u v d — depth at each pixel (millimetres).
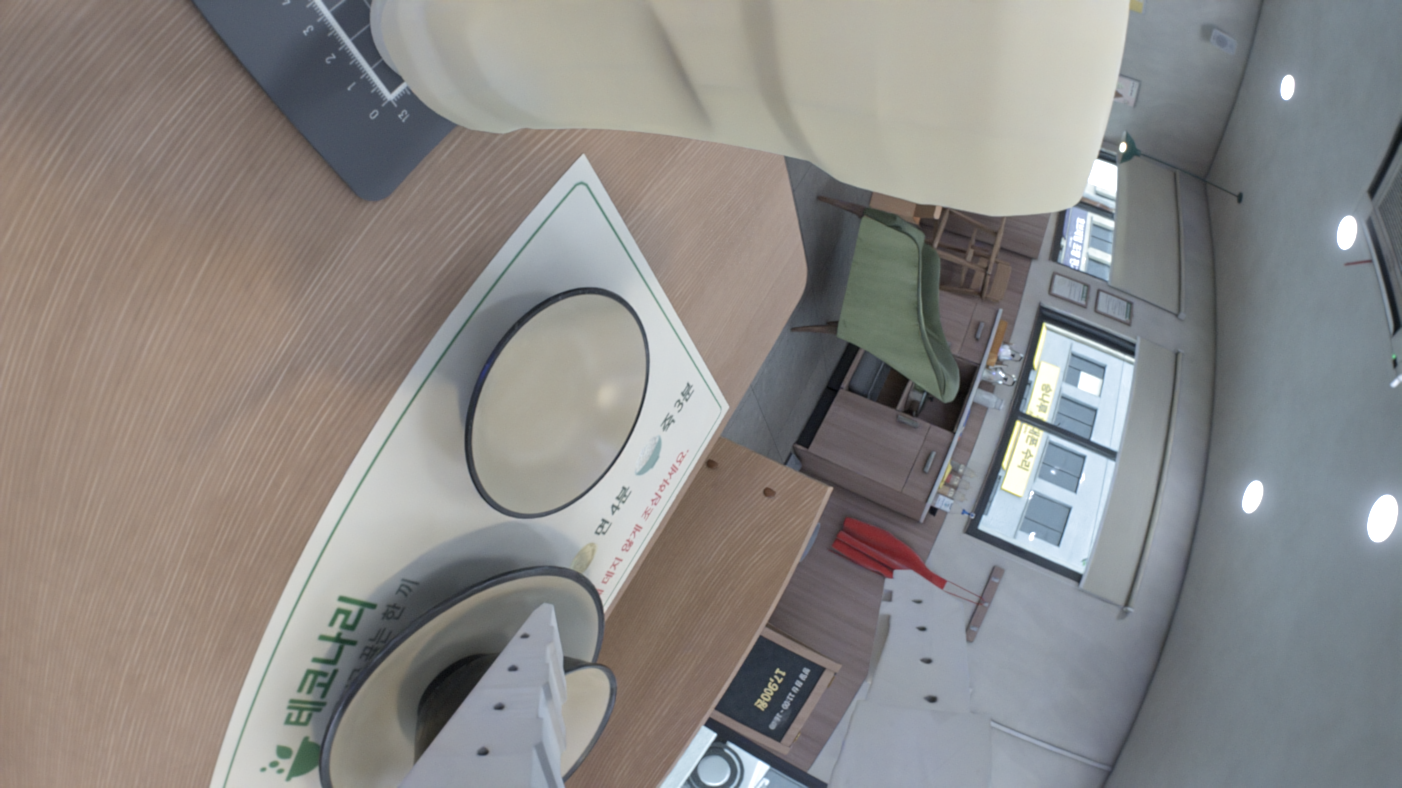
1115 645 2231
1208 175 3248
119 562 74
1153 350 2925
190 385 89
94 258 58
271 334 106
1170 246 3212
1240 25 1898
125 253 65
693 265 256
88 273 57
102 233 58
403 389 147
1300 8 1027
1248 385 2100
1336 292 1182
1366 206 735
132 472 77
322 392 124
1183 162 3410
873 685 68
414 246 134
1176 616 2105
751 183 273
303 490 126
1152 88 3091
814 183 2072
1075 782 1918
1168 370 2822
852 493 3243
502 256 162
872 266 2074
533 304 181
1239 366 2280
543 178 163
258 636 118
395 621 169
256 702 118
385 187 117
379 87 103
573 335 192
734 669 376
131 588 77
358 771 149
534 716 66
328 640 143
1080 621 2390
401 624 172
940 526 2967
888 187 52
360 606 153
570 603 237
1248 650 1251
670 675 386
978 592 2703
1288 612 1070
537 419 192
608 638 415
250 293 97
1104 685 2145
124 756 66
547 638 87
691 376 293
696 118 61
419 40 66
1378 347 812
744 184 267
